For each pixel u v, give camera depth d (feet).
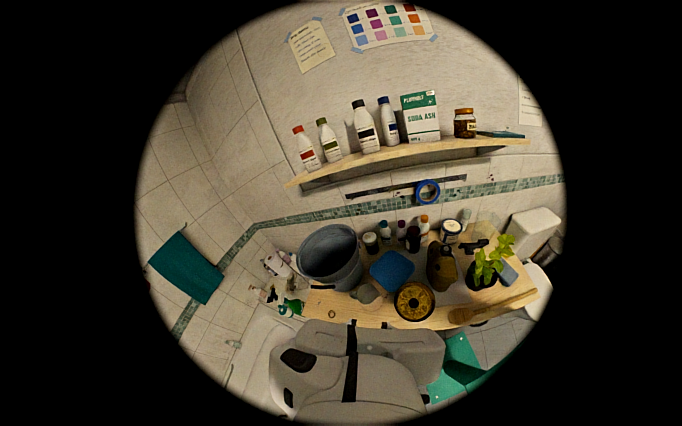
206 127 1.386
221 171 2.079
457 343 1.553
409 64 0.748
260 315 2.207
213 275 1.576
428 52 0.593
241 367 1.098
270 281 3.057
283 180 1.971
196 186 1.594
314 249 1.831
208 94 0.952
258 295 2.428
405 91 0.962
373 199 1.903
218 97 1.032
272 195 2.238
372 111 1.184
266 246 3.356
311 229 2.642
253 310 2.317
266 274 3.107
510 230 1.406
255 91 1.054
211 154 1.807
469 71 0.565
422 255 1.704
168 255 0.830
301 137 1.110
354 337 0.335
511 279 0.719
